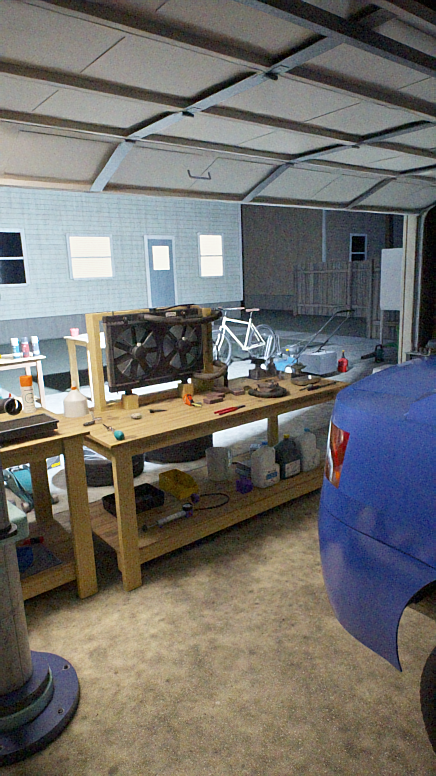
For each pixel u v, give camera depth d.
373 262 11.087
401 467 1.335
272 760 1.656
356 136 2.950
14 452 2.248
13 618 1.761
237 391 3.212
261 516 3.313
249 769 1.629
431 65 1.800
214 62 1.827
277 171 3.497
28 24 1.505
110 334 2.802
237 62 1.764
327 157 3.449
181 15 1.493
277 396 3.100
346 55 1.823
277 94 2.183
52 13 1.391
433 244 5.779
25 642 1.825
